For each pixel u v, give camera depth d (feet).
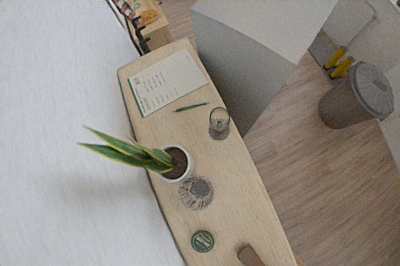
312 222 4.331
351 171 4.488
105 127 1.468
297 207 4.497
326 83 5.212
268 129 5.096
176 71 2.165
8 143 0.495
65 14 1.264
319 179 4.588
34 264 0.389
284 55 1.295
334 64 5.085
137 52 5.057
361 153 4.556
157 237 1.464
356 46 4.577
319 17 1.365
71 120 1.014
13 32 0.602
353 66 3.237
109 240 0.875
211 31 1.663
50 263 0.455
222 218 1.740
